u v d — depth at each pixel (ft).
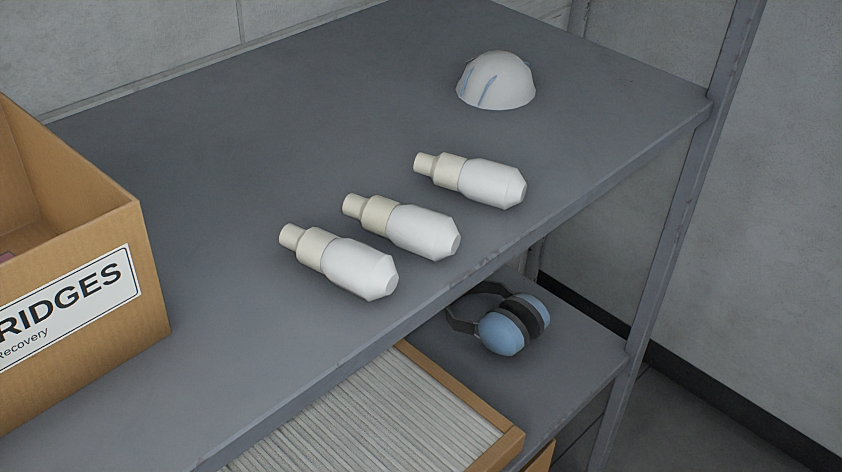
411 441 4.084
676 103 3.598
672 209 4.080
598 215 7.283
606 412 5.223
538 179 3.079
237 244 2.702
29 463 2.001
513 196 2.839
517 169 2.870
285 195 2.933
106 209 2.211
